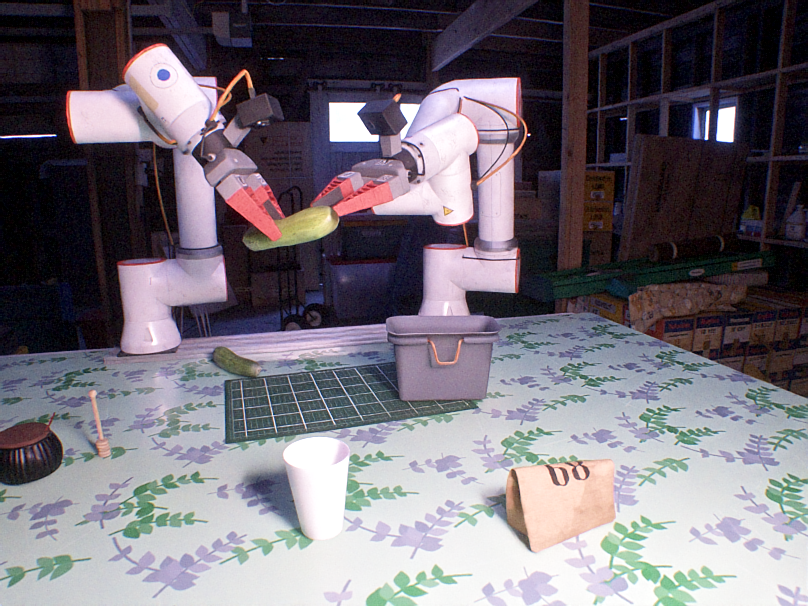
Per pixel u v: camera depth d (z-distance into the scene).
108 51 2.293
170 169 6.184
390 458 0.788
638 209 3.543
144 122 0.756
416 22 5.693
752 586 0.493
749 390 1.008
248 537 0.596
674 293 2.770
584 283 3.204
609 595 0.496
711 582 0.503
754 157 4.142
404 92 6.538
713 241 3.475
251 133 6.103
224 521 0.625
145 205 6.205
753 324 2.771
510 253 1.329
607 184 4.327
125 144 2.408
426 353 0.960
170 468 0.746
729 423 0.867
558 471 0.594
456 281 1.385
